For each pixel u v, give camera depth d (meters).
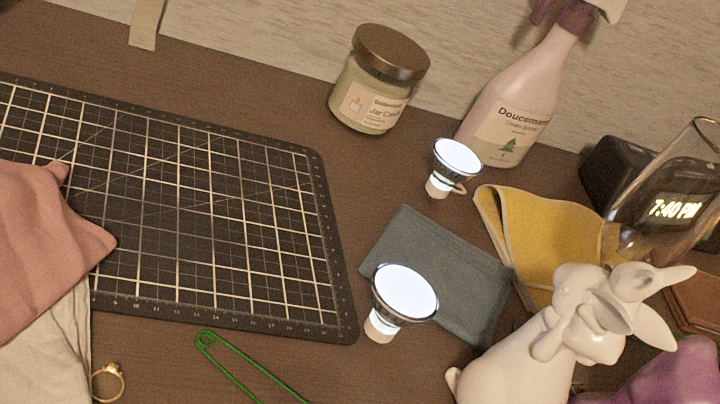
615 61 0.832
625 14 0.791
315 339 0.490
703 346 0.461
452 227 0.664
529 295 0.626
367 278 0.563
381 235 0.609
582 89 0.851
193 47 0.711
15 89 0.552
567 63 0.823
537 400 0.453
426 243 0.621
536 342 0.442
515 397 0.455
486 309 0.588
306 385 0.461
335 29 0.747
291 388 0.455
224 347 0.457
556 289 0.442
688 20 0.810
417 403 0.489
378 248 0.583
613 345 0.415
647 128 0.909
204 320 0.463
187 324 0.458
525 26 0.781
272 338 0.479
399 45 0.701
